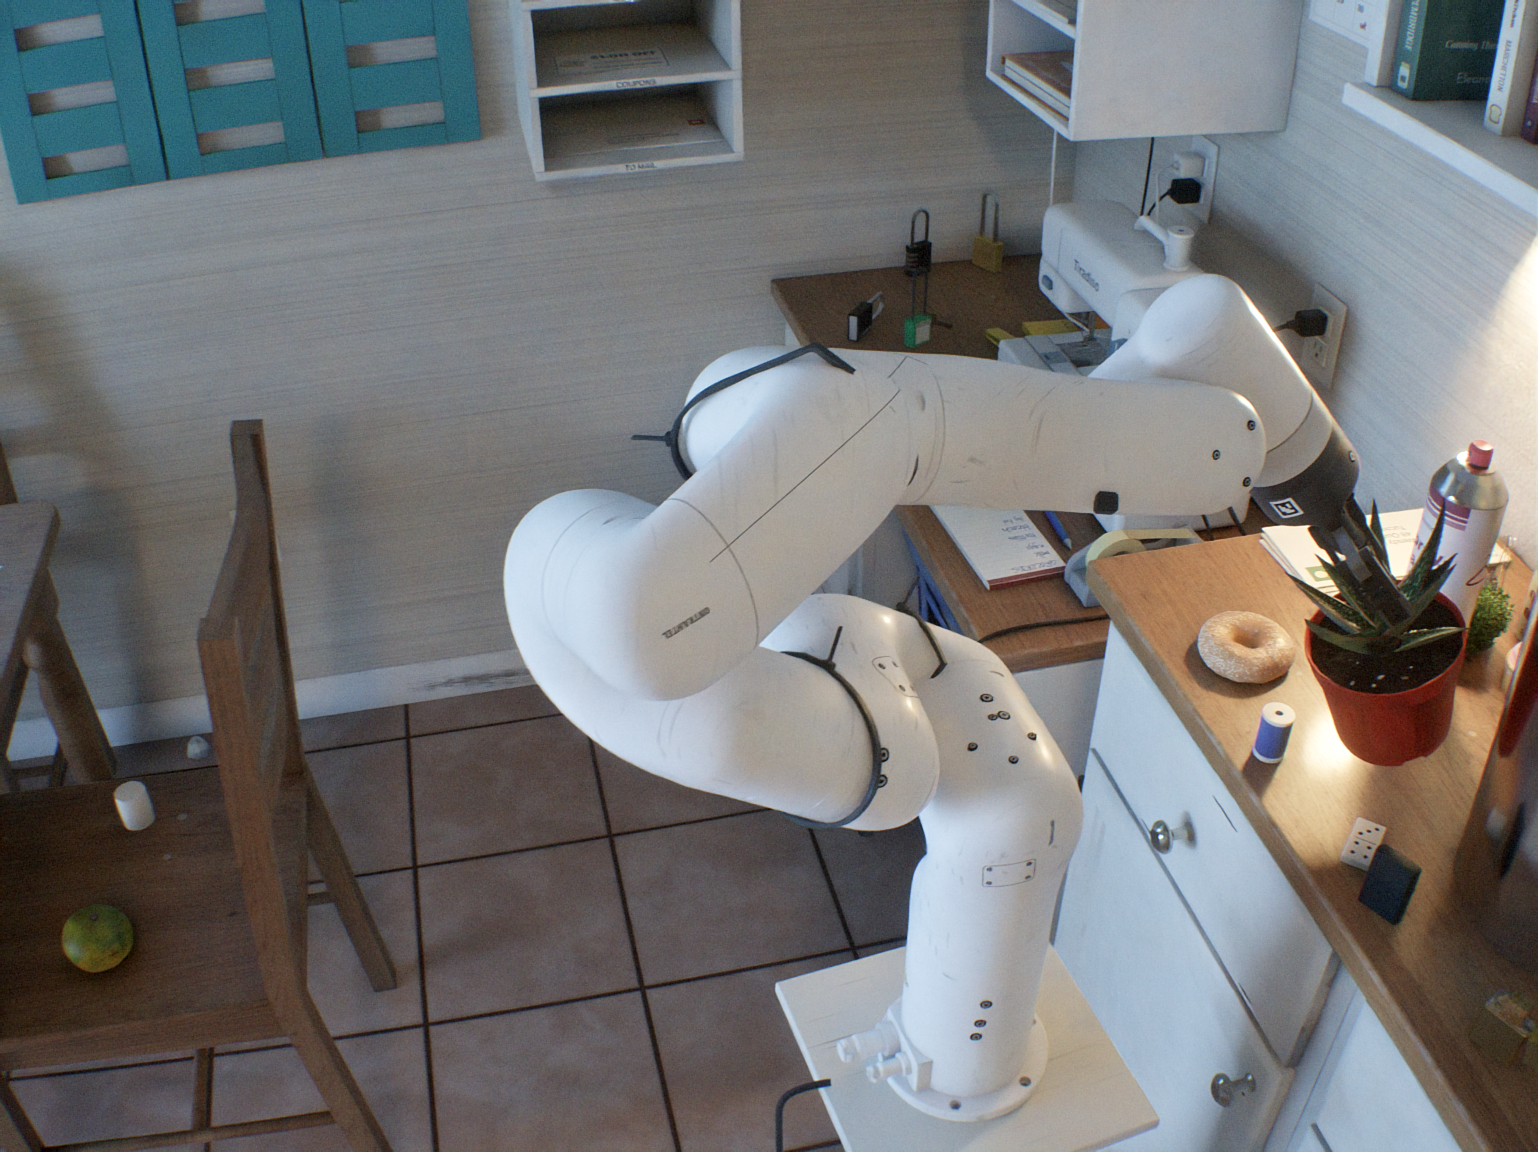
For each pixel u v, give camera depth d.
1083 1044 1.026
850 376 0.665
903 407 0.676
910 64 2.131
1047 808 0.817
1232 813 1.174
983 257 2.304
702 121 1.946
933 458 0.754
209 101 1.892
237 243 2.042
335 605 2.440
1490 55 1.115
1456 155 1.035
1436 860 1.036
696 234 2.212
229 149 1.960
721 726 0.733
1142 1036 1.439
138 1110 1.853
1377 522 0.997
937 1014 0.939
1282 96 1.641
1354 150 1.537
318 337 2.158
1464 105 1.123
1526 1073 0.870
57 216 1.945
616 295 2.240
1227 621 1.246
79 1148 1.574
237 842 1.341
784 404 0.653
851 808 0.784
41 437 2.131
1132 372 0.858
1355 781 1.112
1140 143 2.054
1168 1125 1.394
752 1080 1.919
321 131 1.980
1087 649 1.515
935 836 0.845
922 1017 0.954
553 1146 1.831
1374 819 1.076
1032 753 0.836
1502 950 0.953
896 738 0.785
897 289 2.246
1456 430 1.442
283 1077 1.912
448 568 2.453
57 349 2.059
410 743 2.496
